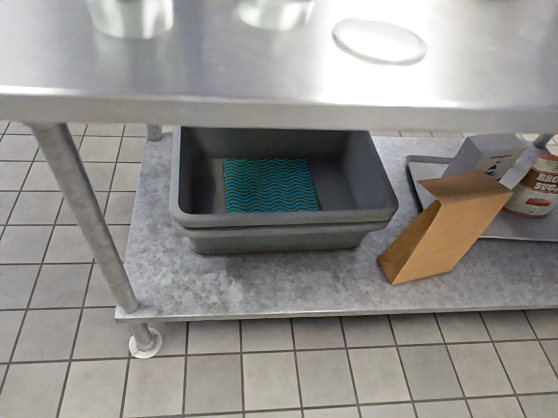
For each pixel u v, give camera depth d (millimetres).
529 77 460
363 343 1146
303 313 927
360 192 1047
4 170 1437
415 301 969
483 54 486
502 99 424
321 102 396
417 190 1179
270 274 979
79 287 1175
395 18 528
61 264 1218
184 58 419
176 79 393
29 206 1345
